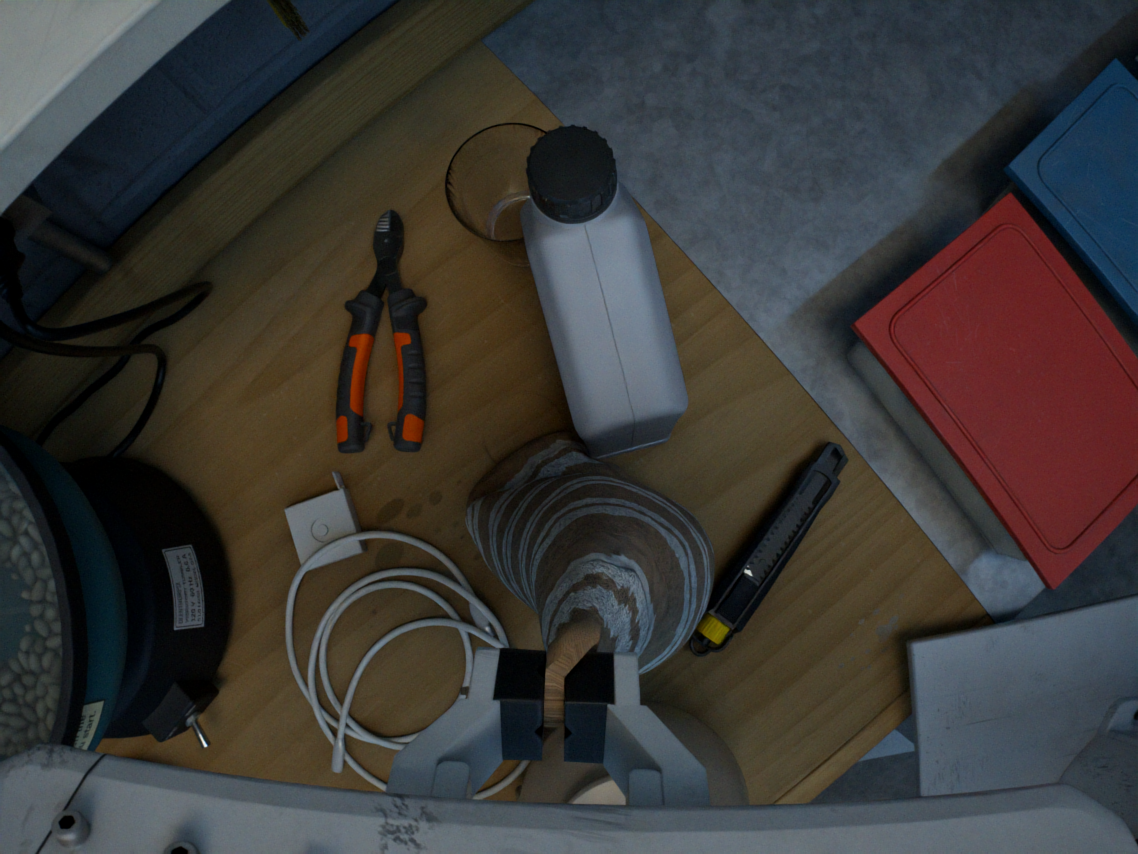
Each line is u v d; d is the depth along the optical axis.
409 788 0.133
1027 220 0.507
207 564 0.579
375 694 0.600
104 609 0.419
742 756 0.577
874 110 0.622
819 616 0.585
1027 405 0.494
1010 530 0.490
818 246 0.613
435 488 0.613
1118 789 0.463
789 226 0.616
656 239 0.622
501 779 0.587
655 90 0.635
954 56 0.623
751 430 0.602
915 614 0.580
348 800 0.122
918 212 0.611
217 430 0.629
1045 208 0.509
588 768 0.441
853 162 0.618
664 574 0.278
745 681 0.583
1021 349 0.498
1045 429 0.492
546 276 0.392
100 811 0.113
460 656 0.599
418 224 0.636
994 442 0.493
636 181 0.628
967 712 0.531
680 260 0.619
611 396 0.402
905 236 0.609
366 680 0.601
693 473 0.602
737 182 0.622
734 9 0.639
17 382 0.566
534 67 0.644
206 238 0.614
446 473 0.614
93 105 0.177
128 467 0.588
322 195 0.644
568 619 0.177
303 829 0.115
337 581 0.611
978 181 0.610
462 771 0.137
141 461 0.631
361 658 0.603
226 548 0.619
